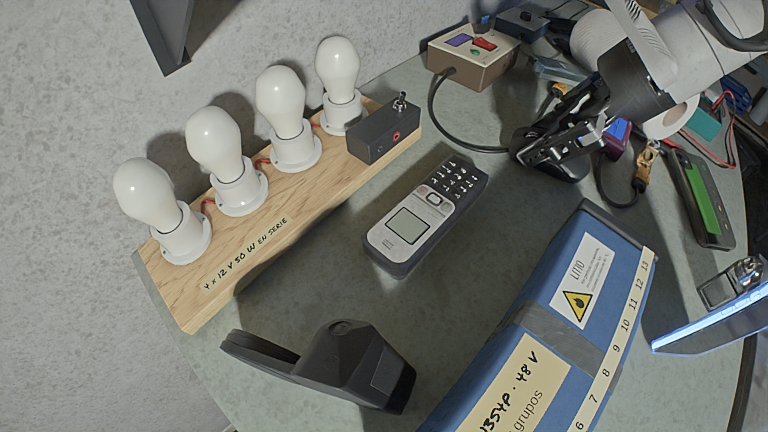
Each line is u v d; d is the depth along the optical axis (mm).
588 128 221
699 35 139
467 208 297
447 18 490
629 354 214
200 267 247
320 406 208
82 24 143
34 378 218
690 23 142
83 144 191
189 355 226
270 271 272
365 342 150
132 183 179
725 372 185
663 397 187
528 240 285
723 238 260
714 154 365
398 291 260
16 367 194
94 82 175
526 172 334
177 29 156
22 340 196
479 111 395
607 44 366
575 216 217
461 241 286
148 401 422
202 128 206
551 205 307
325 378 134
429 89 424
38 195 174
